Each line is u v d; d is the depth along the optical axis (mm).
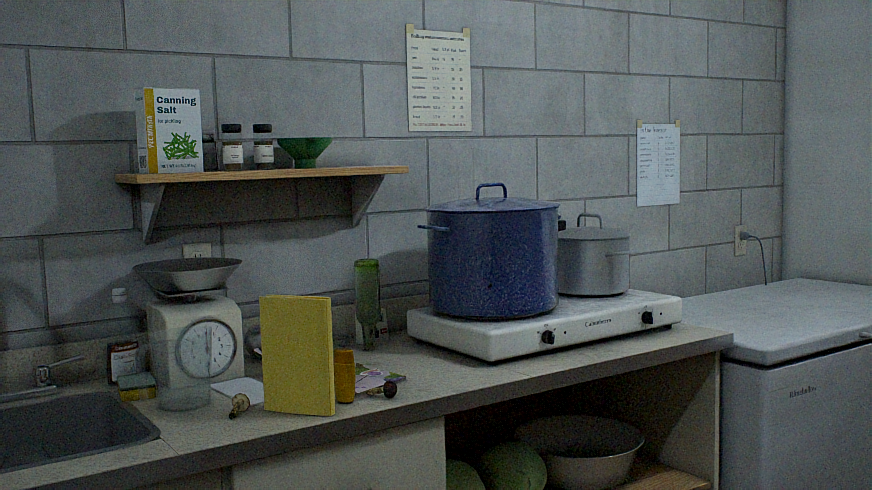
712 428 2252
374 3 2243
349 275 2261
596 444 2466
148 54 1926
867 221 3055
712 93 3044
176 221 1990
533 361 1957
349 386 1652
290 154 2035
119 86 1895
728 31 3068
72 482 1305
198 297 1941
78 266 1875
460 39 2403
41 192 1821
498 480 2084
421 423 1683
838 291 2946
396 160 2317
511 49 2513
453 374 1860
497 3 2472
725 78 3078
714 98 3052
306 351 1578
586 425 2491
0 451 1674
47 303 1844
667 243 2967
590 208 2744
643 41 2825
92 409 1767
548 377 1850
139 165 1852
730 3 3063
